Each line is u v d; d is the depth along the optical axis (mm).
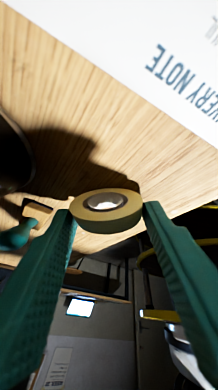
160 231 64
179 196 111
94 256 2264
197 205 117
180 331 373
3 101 72
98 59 56
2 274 1246
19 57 58
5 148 71
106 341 1605
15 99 70
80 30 51
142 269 619
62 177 109
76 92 65
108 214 75
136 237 792
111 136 80
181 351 374
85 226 81
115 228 77
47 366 1235
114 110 69
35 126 80
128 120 72
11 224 188
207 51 51
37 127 80
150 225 77
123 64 56
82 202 93
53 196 129
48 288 57
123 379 1439
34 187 122
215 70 55
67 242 82
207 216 569
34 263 58
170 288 55
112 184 109
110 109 69
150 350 1658
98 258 2324
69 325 1533
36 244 68
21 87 66
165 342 1827
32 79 63
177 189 105
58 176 109
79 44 53
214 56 52
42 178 113
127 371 1505
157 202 85
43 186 120
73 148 88
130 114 70
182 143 78
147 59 54
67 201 133
